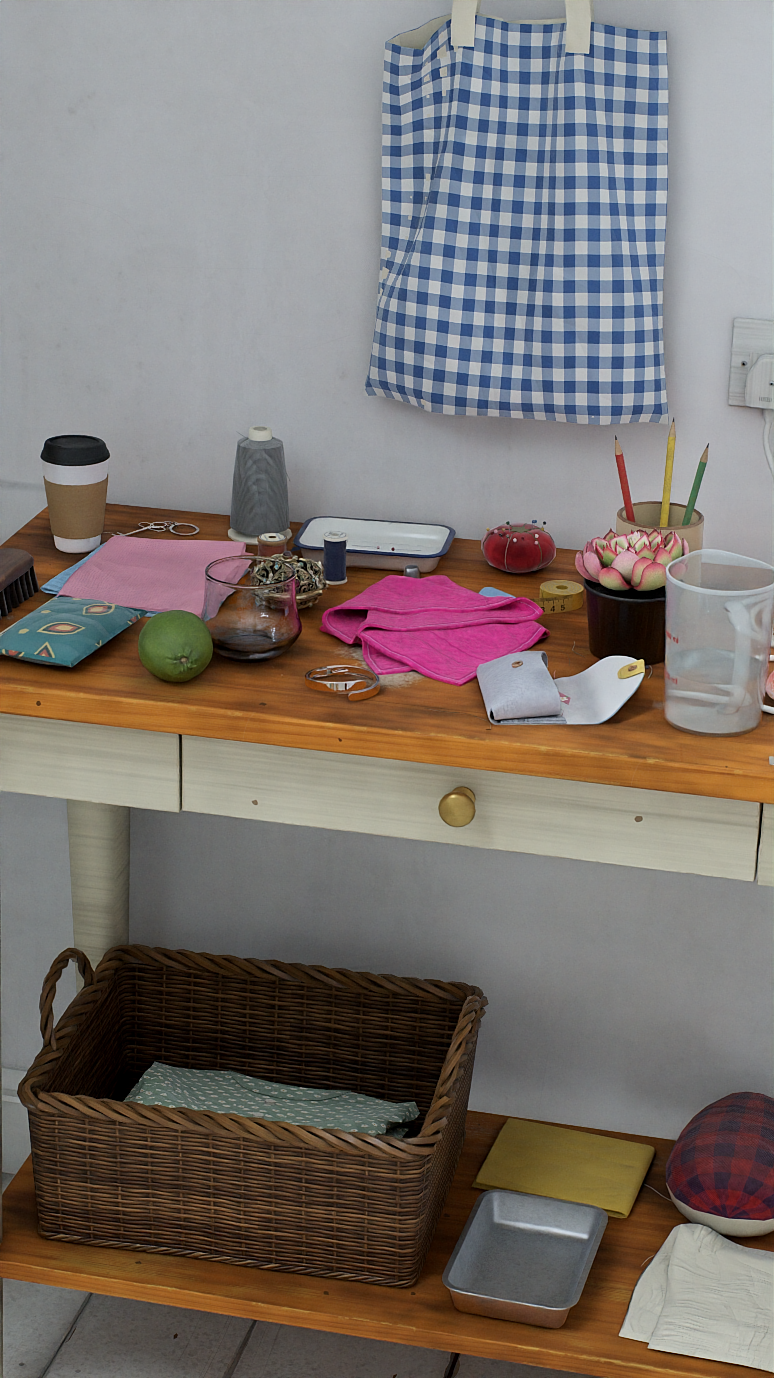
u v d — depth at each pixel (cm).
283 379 266.8
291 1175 250.6
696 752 217.8
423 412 264.6
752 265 251.6
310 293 262.9
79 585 247.3
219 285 264.9
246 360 267.0
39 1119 254.1
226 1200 253.8
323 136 257.0
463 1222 264.6
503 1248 259.8
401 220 255.2
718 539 262.0
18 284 270.0
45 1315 282.4
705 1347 245.9
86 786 235.2
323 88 255.3
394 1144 246.6
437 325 253.8
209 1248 256.7
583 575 235.4
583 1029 285.1
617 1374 244.6
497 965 284.8
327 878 286.0
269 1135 248.7
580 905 279.9
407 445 266.2
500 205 250.9
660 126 246.4
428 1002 275.9
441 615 240.7
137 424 272.3
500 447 264.0
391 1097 279.7
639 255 249.4
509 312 253.7
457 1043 254.3
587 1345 246.3
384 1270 253.3
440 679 230.9
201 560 254.9
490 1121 282.3
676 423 258.8
